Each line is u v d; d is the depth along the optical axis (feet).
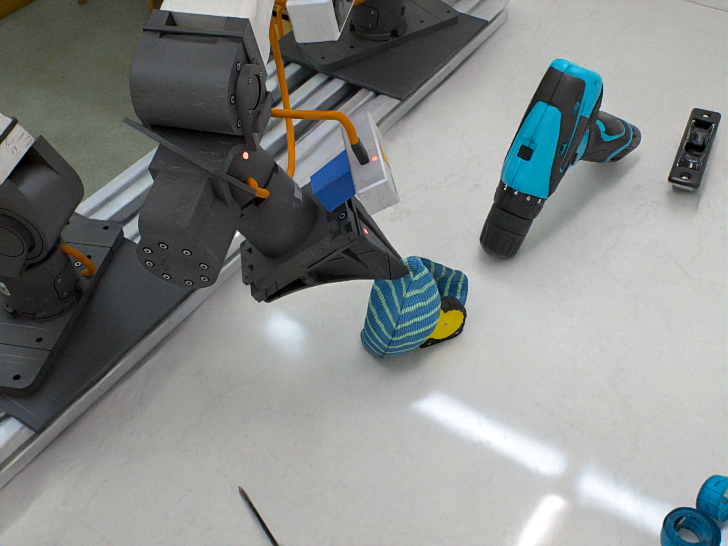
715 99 3.409
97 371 2.374
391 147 3.267
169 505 2.254
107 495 2.281
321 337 2.631
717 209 2.967
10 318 2.476
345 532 2.184
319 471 2.309
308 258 2.184
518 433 2.370
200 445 2.378
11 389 2.312
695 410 2.402
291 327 2.663
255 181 2.035
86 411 2.471
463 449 2.341
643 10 3.896
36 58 8.922
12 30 9.331
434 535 2.170
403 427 2.396
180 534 2.196
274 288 2.277
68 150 7.821
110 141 7.893
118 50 8.975
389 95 3.254
